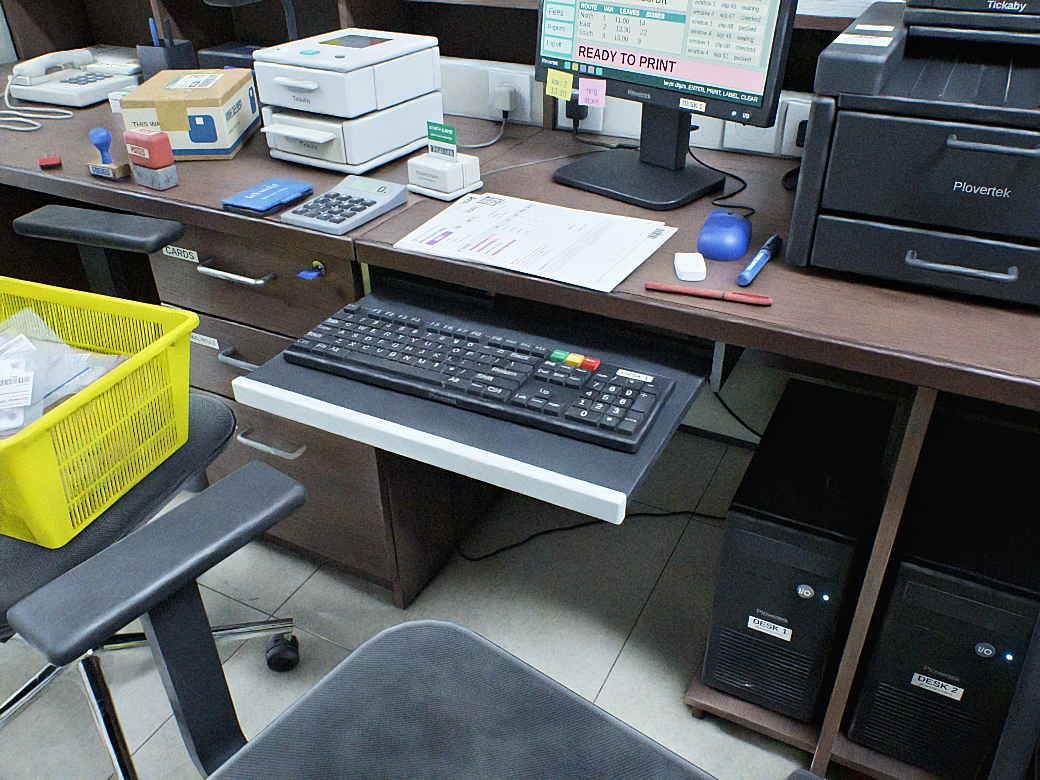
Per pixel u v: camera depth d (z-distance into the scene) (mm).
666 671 1451
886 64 882
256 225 1190
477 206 1206
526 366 967
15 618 665
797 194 972
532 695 877
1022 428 1662
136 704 1406
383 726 839
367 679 894
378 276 1199
